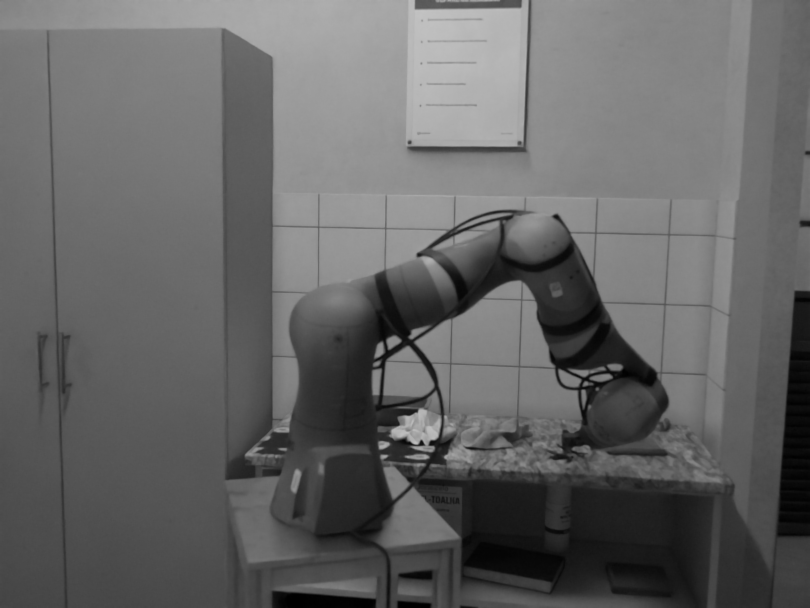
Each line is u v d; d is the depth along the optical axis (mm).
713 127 2272
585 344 1594
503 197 2363
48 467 2192
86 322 2128
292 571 1401
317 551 1420
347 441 1530
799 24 2028
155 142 2047
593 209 2333
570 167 2336
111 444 2159
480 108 2332
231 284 2118
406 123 2365
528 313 2393
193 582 2174
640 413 1611
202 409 2113
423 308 1548
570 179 2340
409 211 2405
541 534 2444
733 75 2185
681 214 2303
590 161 2327
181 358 2105
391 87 2378
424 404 2385
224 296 2074
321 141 2423
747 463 2170
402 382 2467
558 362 1640
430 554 1472
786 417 3645
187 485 2144
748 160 2081
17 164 2103
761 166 2079
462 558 2287
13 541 2232
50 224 2110
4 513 2225
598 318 1595
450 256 1560
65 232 2107
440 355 2442
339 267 2452
